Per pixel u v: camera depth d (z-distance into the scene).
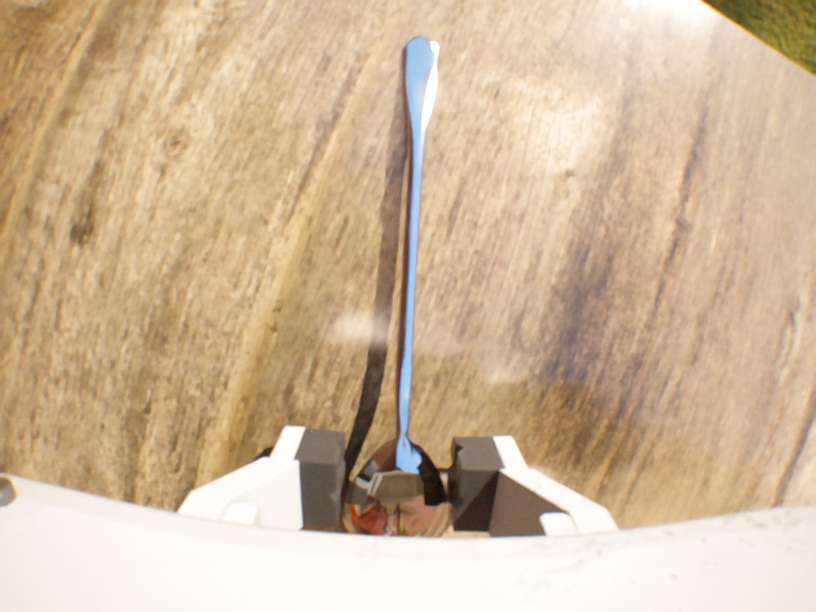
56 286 0.105
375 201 0.112
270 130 0.108
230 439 0.111
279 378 0.112
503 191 0.115
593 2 0.114
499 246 0.115
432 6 0.110
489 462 0.094
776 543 0.051
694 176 0.120
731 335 0.124
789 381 0.128
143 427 0.109
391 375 0.114
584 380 0.119
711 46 0.119
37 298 0.104
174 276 0.108
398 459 0.098
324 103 0.109
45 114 0.101
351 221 0.111
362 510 0.099
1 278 0.102
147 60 0.104
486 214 0.114
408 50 0.109
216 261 0.109
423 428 0.116
